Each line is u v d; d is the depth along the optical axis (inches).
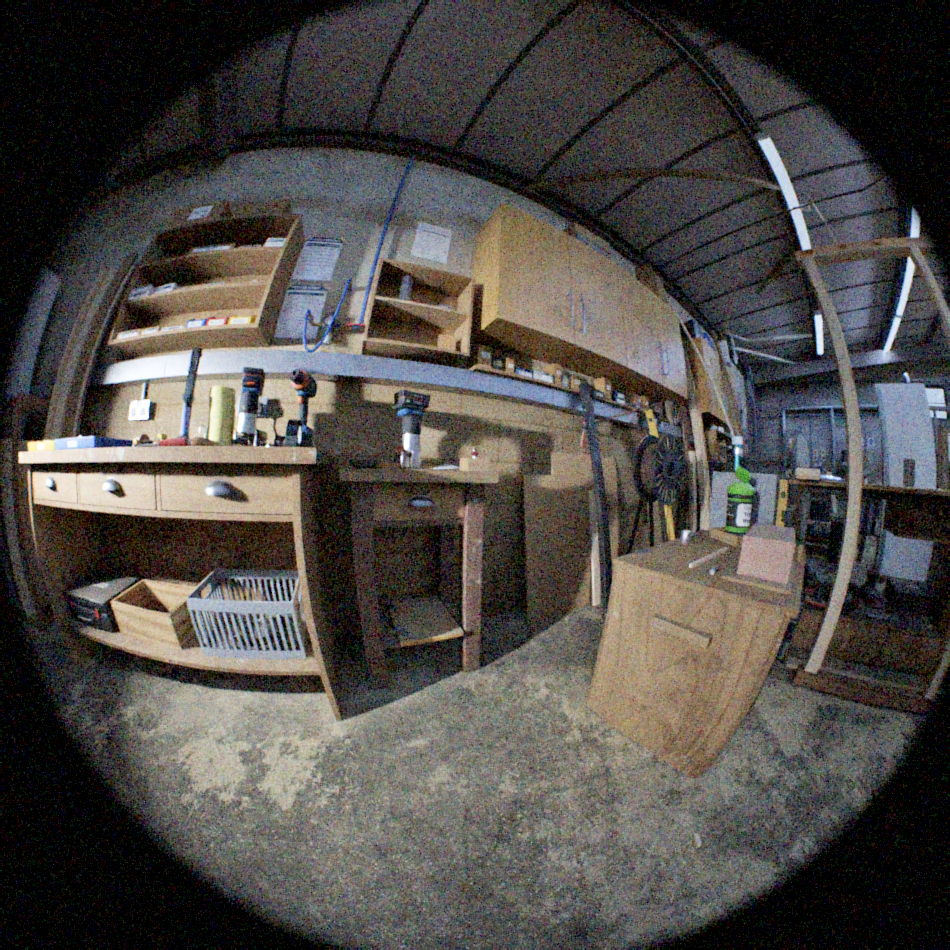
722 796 9.44
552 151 44.73
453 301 51.68
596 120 29.89
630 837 9.09
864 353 61.15
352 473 29.93
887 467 32.28
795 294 68.08
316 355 37.59
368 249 42.08
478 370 50.97
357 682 33.37
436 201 46.99
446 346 47.49
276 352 34.15
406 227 44.93
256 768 11.91
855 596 18.95
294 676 30.29
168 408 26.66
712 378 91.03
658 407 84.90
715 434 92.50
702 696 17.60
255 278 31.78
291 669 23.60
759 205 35.83
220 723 14.96
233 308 30.53
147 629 14.07
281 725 20.09
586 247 53.48
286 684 27.95
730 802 8.06
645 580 26.66
